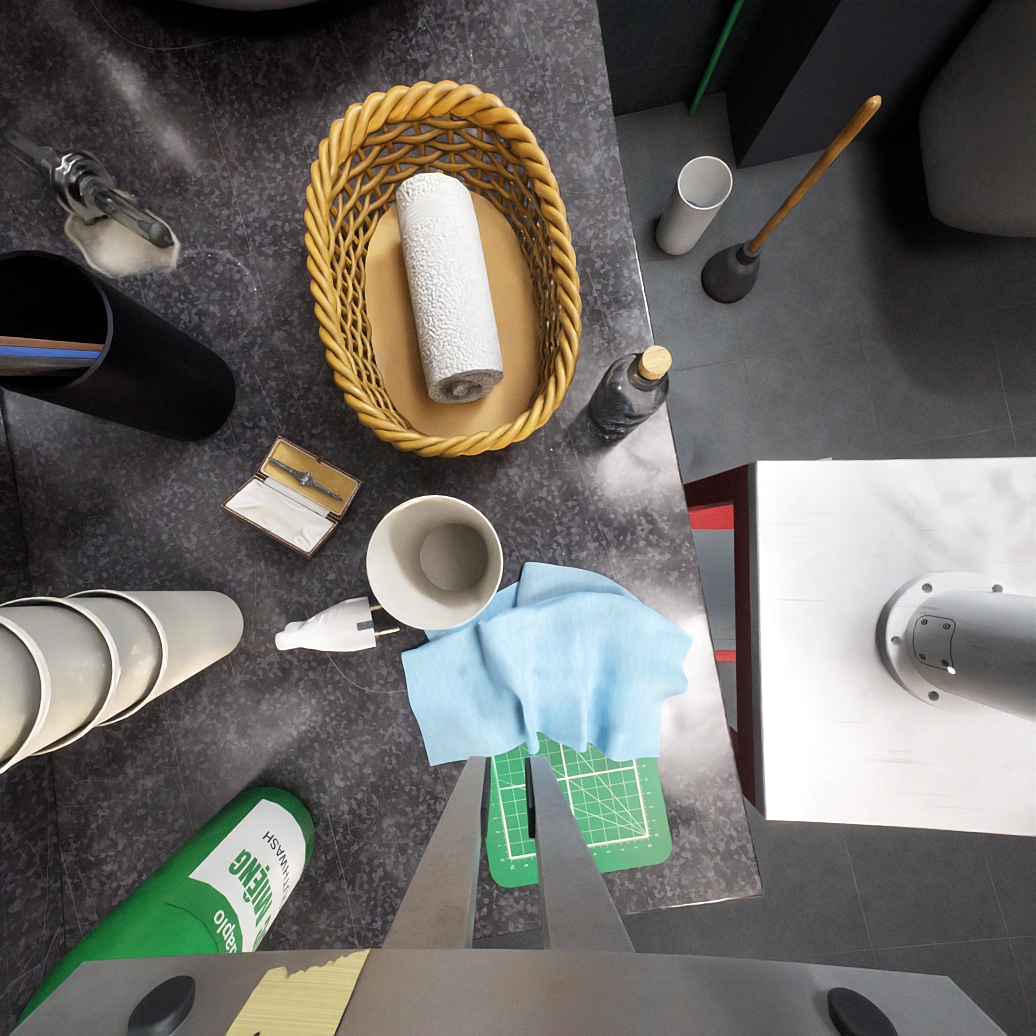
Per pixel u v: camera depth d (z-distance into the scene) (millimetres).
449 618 246
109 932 206
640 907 312
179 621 254
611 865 310
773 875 1085
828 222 1134
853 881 1082
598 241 328
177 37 338
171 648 242
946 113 948
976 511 399
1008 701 323
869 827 1085
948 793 392
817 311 1127
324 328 267
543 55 333
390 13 336
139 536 326
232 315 331
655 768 312
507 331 318
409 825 316
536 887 314
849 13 846
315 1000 55
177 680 258
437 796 317
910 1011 56
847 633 397
